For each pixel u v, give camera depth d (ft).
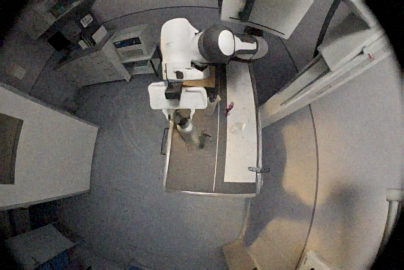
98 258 3.297
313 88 1.222
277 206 2.531
